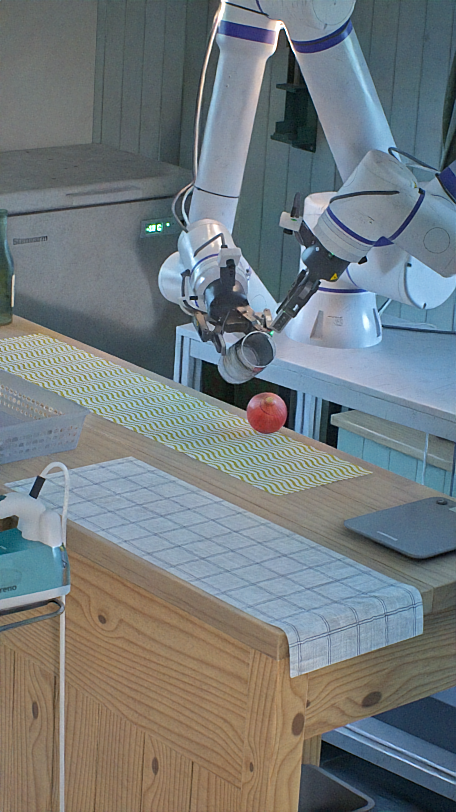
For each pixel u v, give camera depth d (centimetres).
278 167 564.1
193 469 332.0
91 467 329.7
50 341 397.5
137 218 571.6
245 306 355.5
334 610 279.4
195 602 284.3
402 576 293.6
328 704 286.7
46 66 608.9
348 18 366.1
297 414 455.0
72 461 332.1
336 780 348.5
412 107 521.3
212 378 574.2
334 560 297.7
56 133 618.1
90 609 307.6
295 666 273.2
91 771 314.6
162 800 301.3
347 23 365.2
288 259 566.8
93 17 615.4
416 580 292.5
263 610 278.6
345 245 331.7
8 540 275.0
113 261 570.1
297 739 281.5
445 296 396.8
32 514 274.1
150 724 300.2
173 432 348.9
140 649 299.2
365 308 411.3
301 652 273.5
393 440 486.1
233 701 284.1
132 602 299.0
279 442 347.4
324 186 551.0
